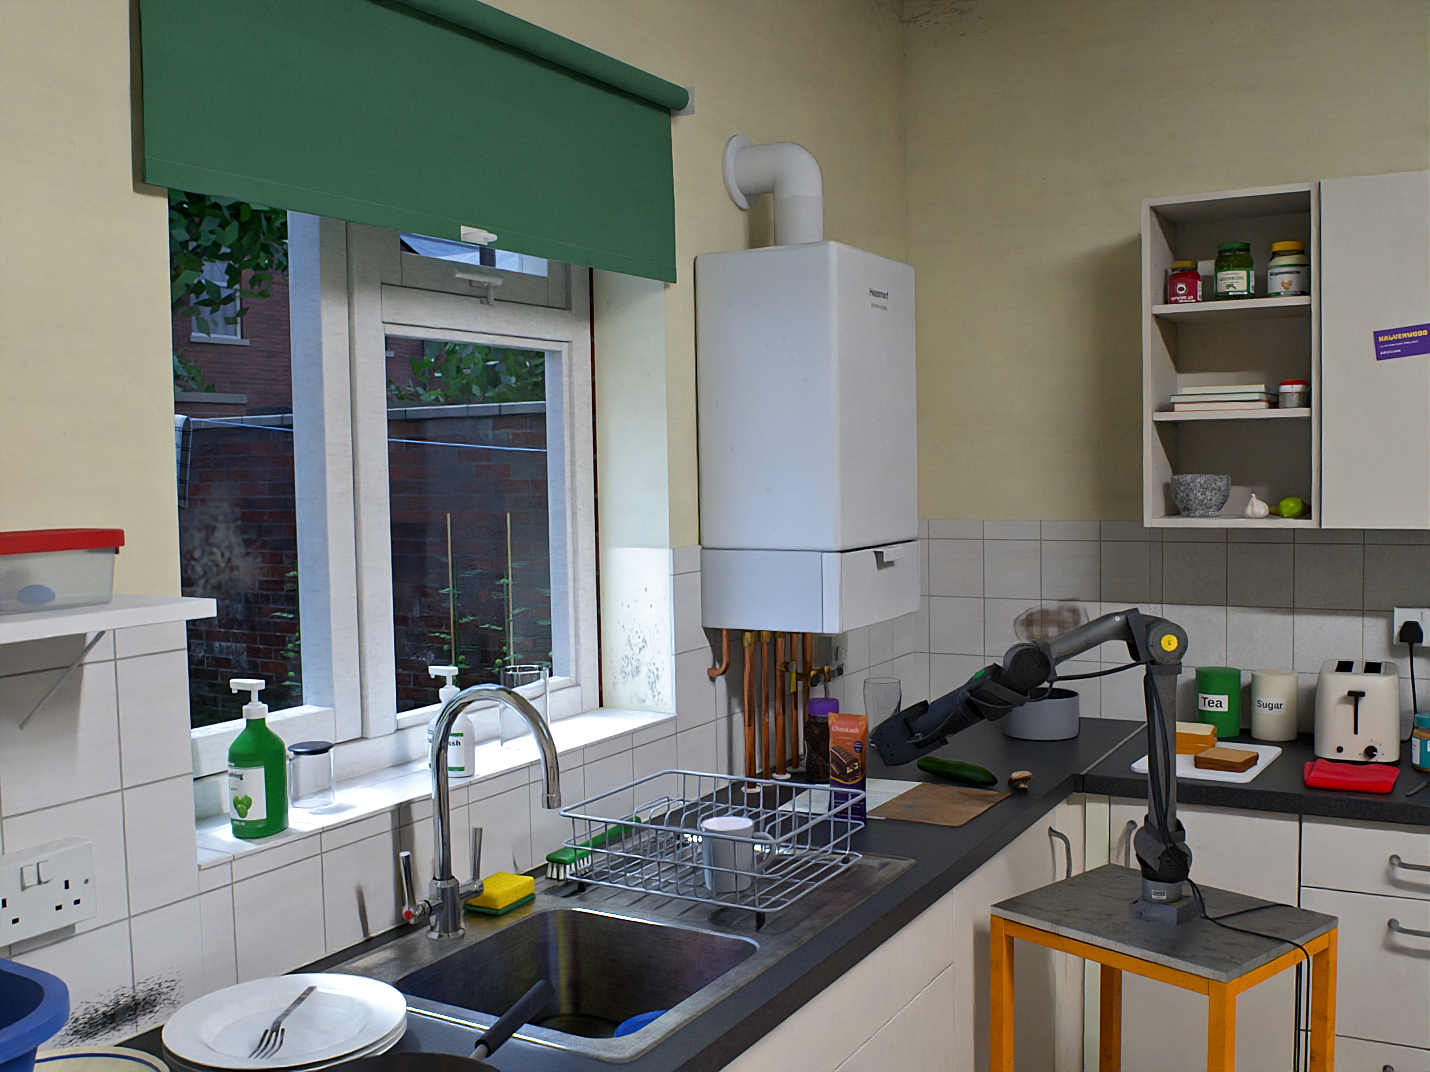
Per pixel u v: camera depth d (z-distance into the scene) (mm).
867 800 2611
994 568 3492
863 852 2251
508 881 2026
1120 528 3325
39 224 1452
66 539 1302
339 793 1989
